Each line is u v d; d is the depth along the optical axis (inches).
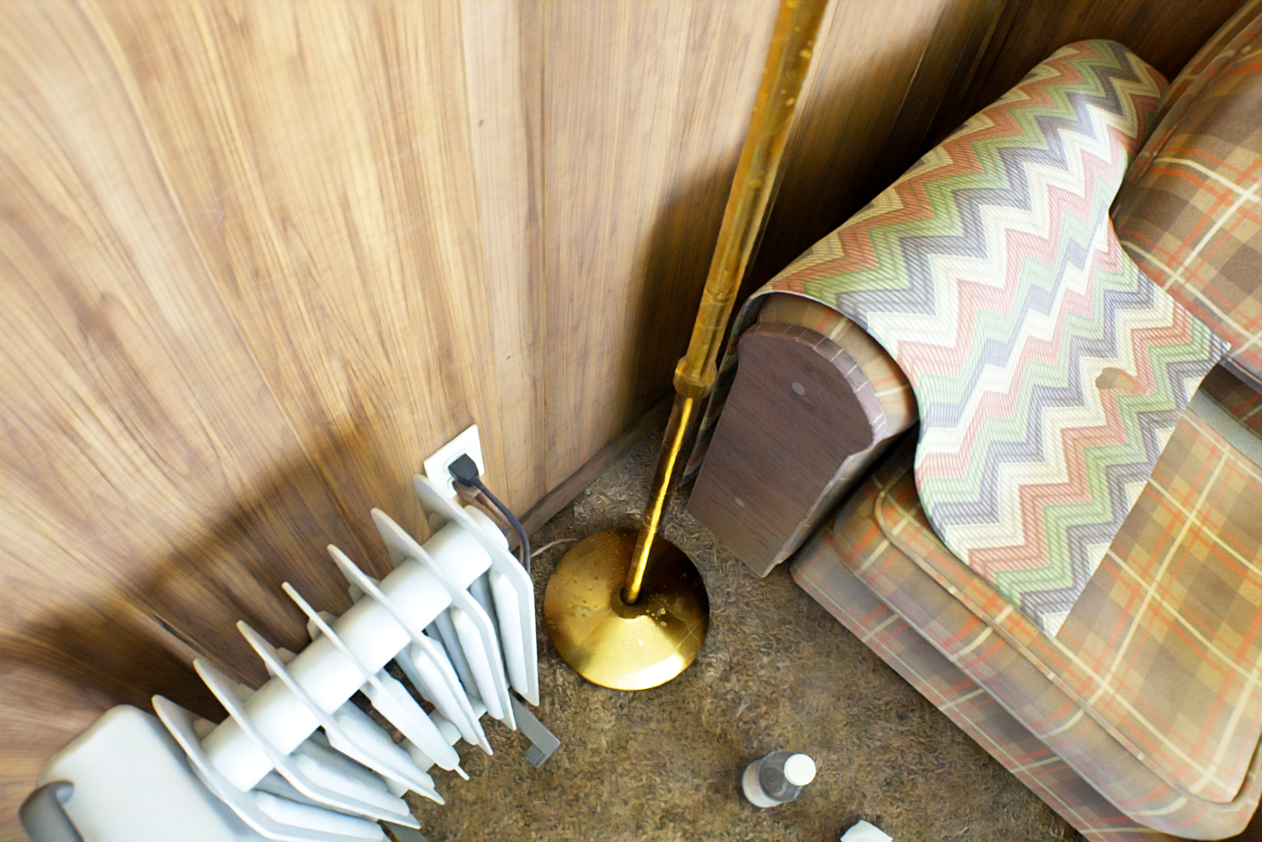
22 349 14.88
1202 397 44.04
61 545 19.45
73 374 16.42
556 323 32.73
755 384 31.66
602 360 39.11
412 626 20.71
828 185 47.12
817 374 28.44
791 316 29.21
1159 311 37.77
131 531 21.40
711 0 25.43
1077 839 40.72
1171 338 37.54
